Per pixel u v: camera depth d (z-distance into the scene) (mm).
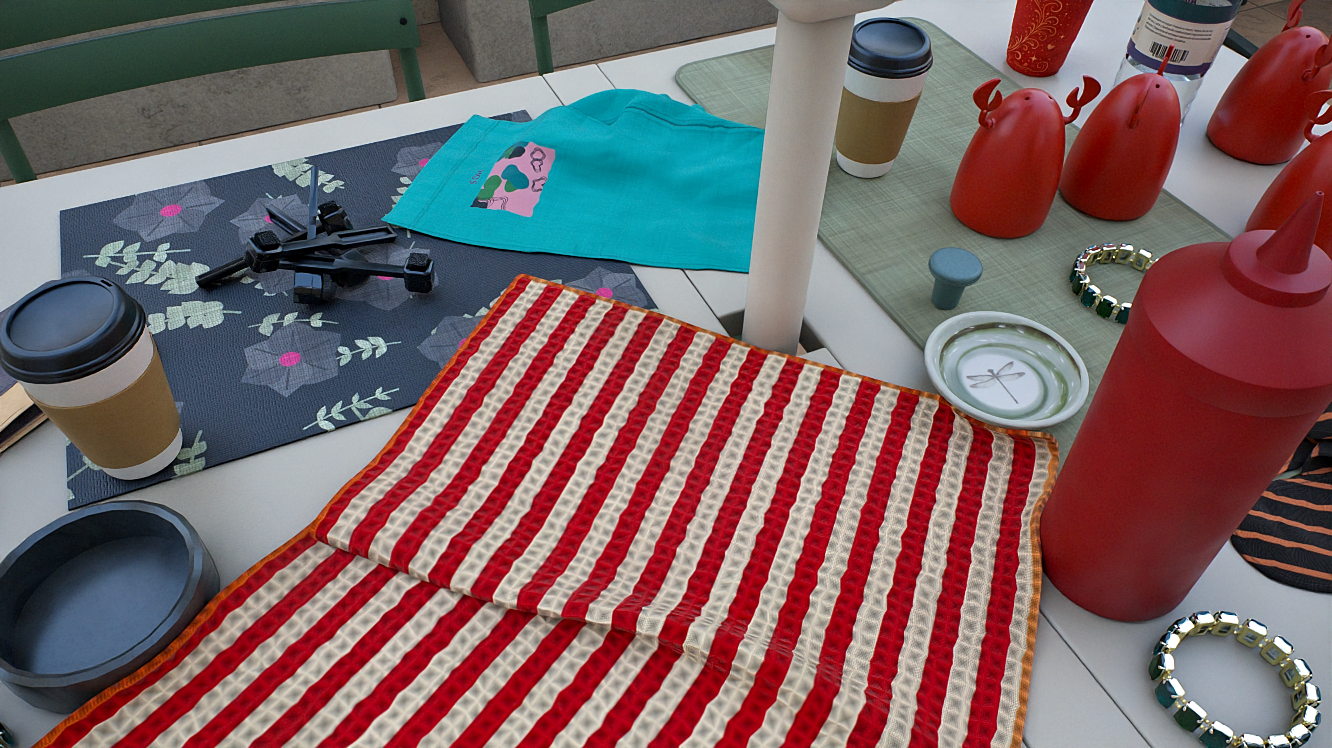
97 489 516
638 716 433
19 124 1905
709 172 711
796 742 425
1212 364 342
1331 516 517
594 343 598
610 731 428
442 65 2341
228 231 675
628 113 737
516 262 657
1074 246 679
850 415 563
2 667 411
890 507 517
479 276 646
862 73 663
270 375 578
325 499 517
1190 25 711
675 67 855
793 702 429
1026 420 547
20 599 458
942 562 493
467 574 470
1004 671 451
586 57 2354
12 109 975
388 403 564
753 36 899
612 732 427
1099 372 591
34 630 451
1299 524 514
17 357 440
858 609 473
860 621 468
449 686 441
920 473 533
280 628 460
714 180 708
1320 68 697
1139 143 656
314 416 555
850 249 672
